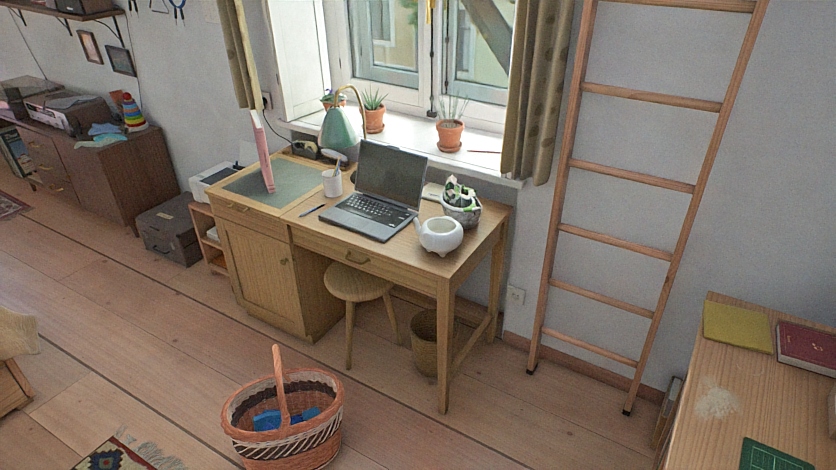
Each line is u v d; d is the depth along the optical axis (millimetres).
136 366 2427
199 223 2805
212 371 2397
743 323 1471
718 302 1559
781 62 1449
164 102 3043
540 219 2096
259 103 2447
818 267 1653
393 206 2095
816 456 1148
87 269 3036
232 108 2754
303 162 2467
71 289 2892
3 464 2031
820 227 1596
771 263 1720
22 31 3476
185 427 2154
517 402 2241
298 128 2502
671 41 1559
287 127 2539
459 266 1795
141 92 3114
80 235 3327
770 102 1507
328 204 2145
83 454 2060
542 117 1763
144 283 2926
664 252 1777
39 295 2850
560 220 1953
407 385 2320
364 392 2290
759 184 1624
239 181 2313
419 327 2386
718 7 1363
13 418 2203
